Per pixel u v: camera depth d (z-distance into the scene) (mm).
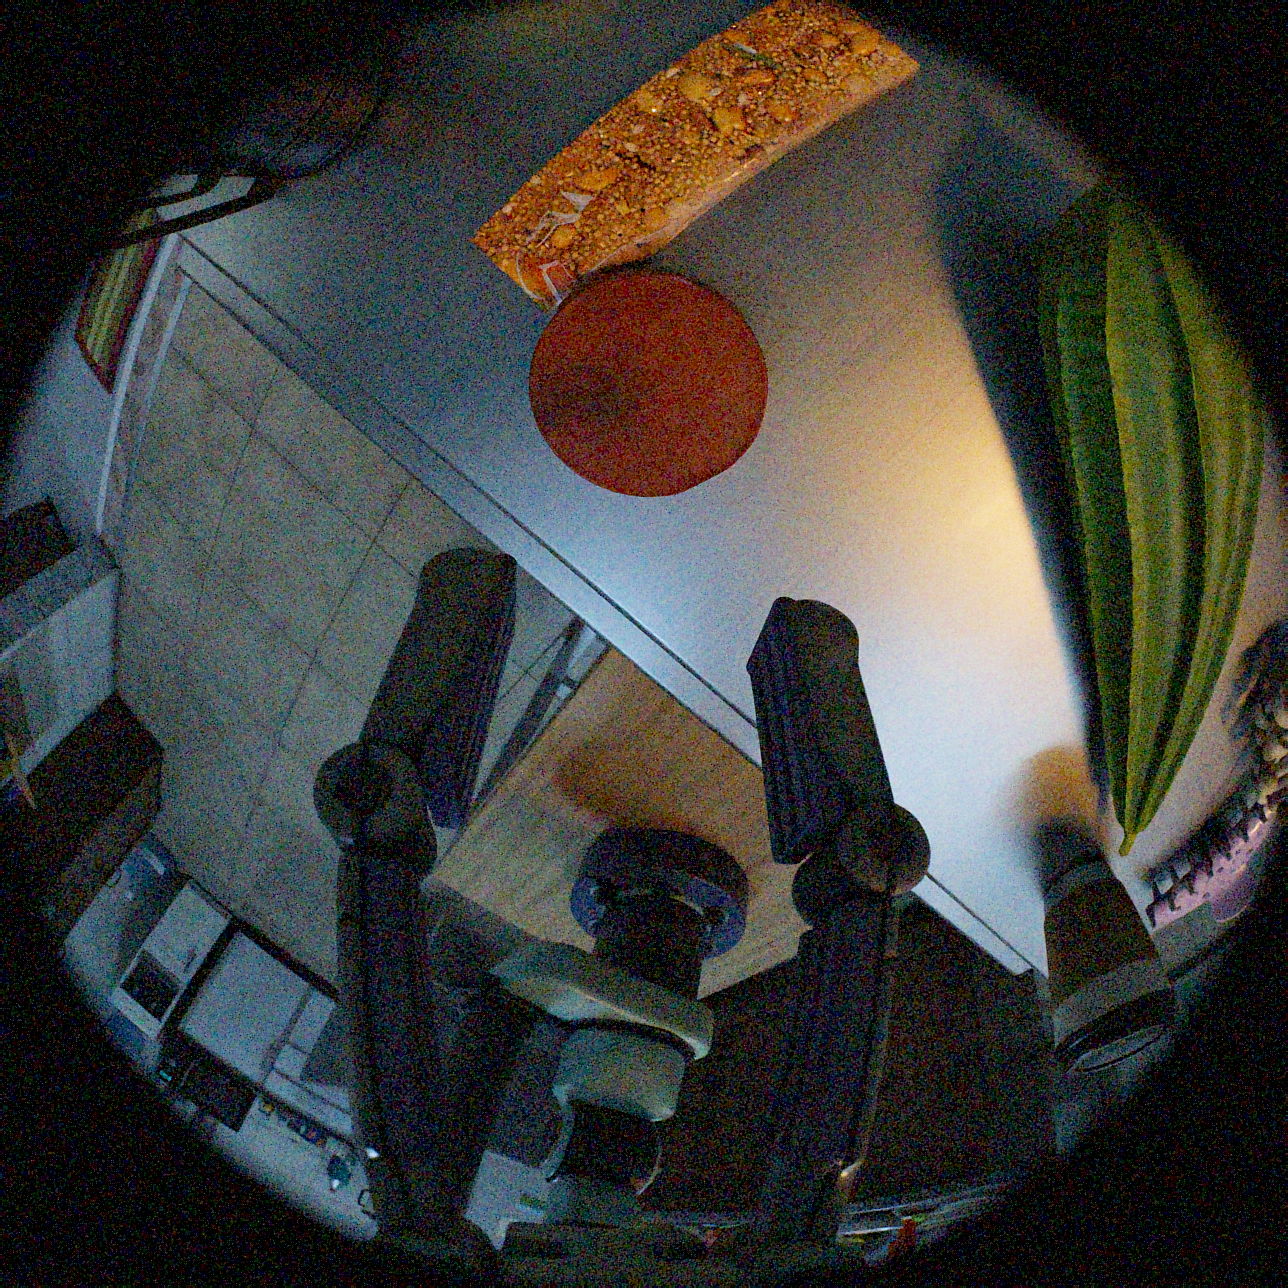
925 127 110
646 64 115
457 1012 1400
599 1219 238
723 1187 975
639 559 199
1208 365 74
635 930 472
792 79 104
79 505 1236
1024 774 212
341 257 160
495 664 78
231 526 1146
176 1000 1810
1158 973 152
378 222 152
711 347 143
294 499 1081
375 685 1279
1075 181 104
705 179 125
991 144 107
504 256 145
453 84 123
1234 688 169
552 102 126
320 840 1685
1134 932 176
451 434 188
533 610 1104
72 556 1168
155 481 1129
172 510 1161
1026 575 174
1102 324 90
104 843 1437
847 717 73
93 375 998
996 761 211
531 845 578
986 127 104
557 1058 1506
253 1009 2040
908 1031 1020
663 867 492
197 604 1294
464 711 65
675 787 502
